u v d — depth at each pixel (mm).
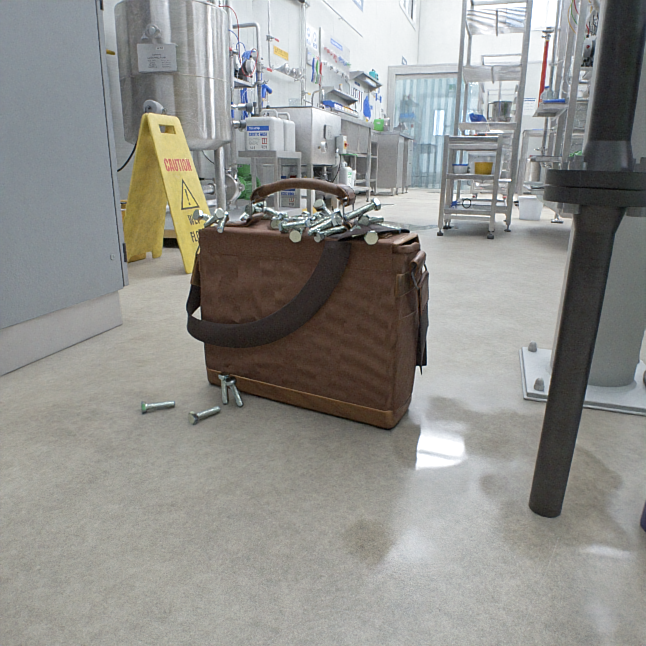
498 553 542
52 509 601
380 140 6923
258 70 3546
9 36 896
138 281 1803
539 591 490
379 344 758
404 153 7664
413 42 11022
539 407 879
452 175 2941
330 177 4810
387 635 443
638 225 813
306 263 783
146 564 521
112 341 1188
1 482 650
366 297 748
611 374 898
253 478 674
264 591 491
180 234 1911
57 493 632
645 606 468
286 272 802
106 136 1166
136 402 884
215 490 647
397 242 717
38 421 811
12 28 899
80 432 781
